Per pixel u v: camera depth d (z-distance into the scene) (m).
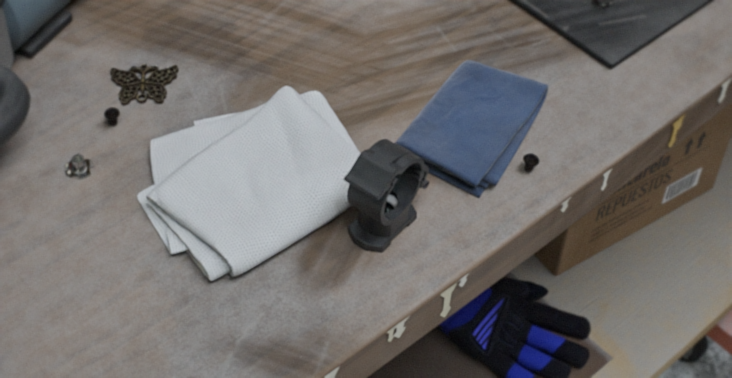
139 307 0.697
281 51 0.851
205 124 0.782
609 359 1.476
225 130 0.779
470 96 0.808
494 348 1.451
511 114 0.798
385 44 0.859
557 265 1.545
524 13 0.888
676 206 1.640
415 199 0.760
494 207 0.758
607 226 1.551
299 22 0.872
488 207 0.758
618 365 1.471
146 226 0.738
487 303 1.484
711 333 1.653
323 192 0.734
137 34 0.859
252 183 0.739
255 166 0.749
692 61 0.860
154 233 0.735
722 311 1.532
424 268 0.723
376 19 0.877
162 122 0.799
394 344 0.713
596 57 0.853
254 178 0.742
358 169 0.696
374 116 0.809
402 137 0.778
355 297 0.707
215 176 0.741
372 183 0.691
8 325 0.685
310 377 0.669
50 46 0.848
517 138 0.786
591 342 1.493
